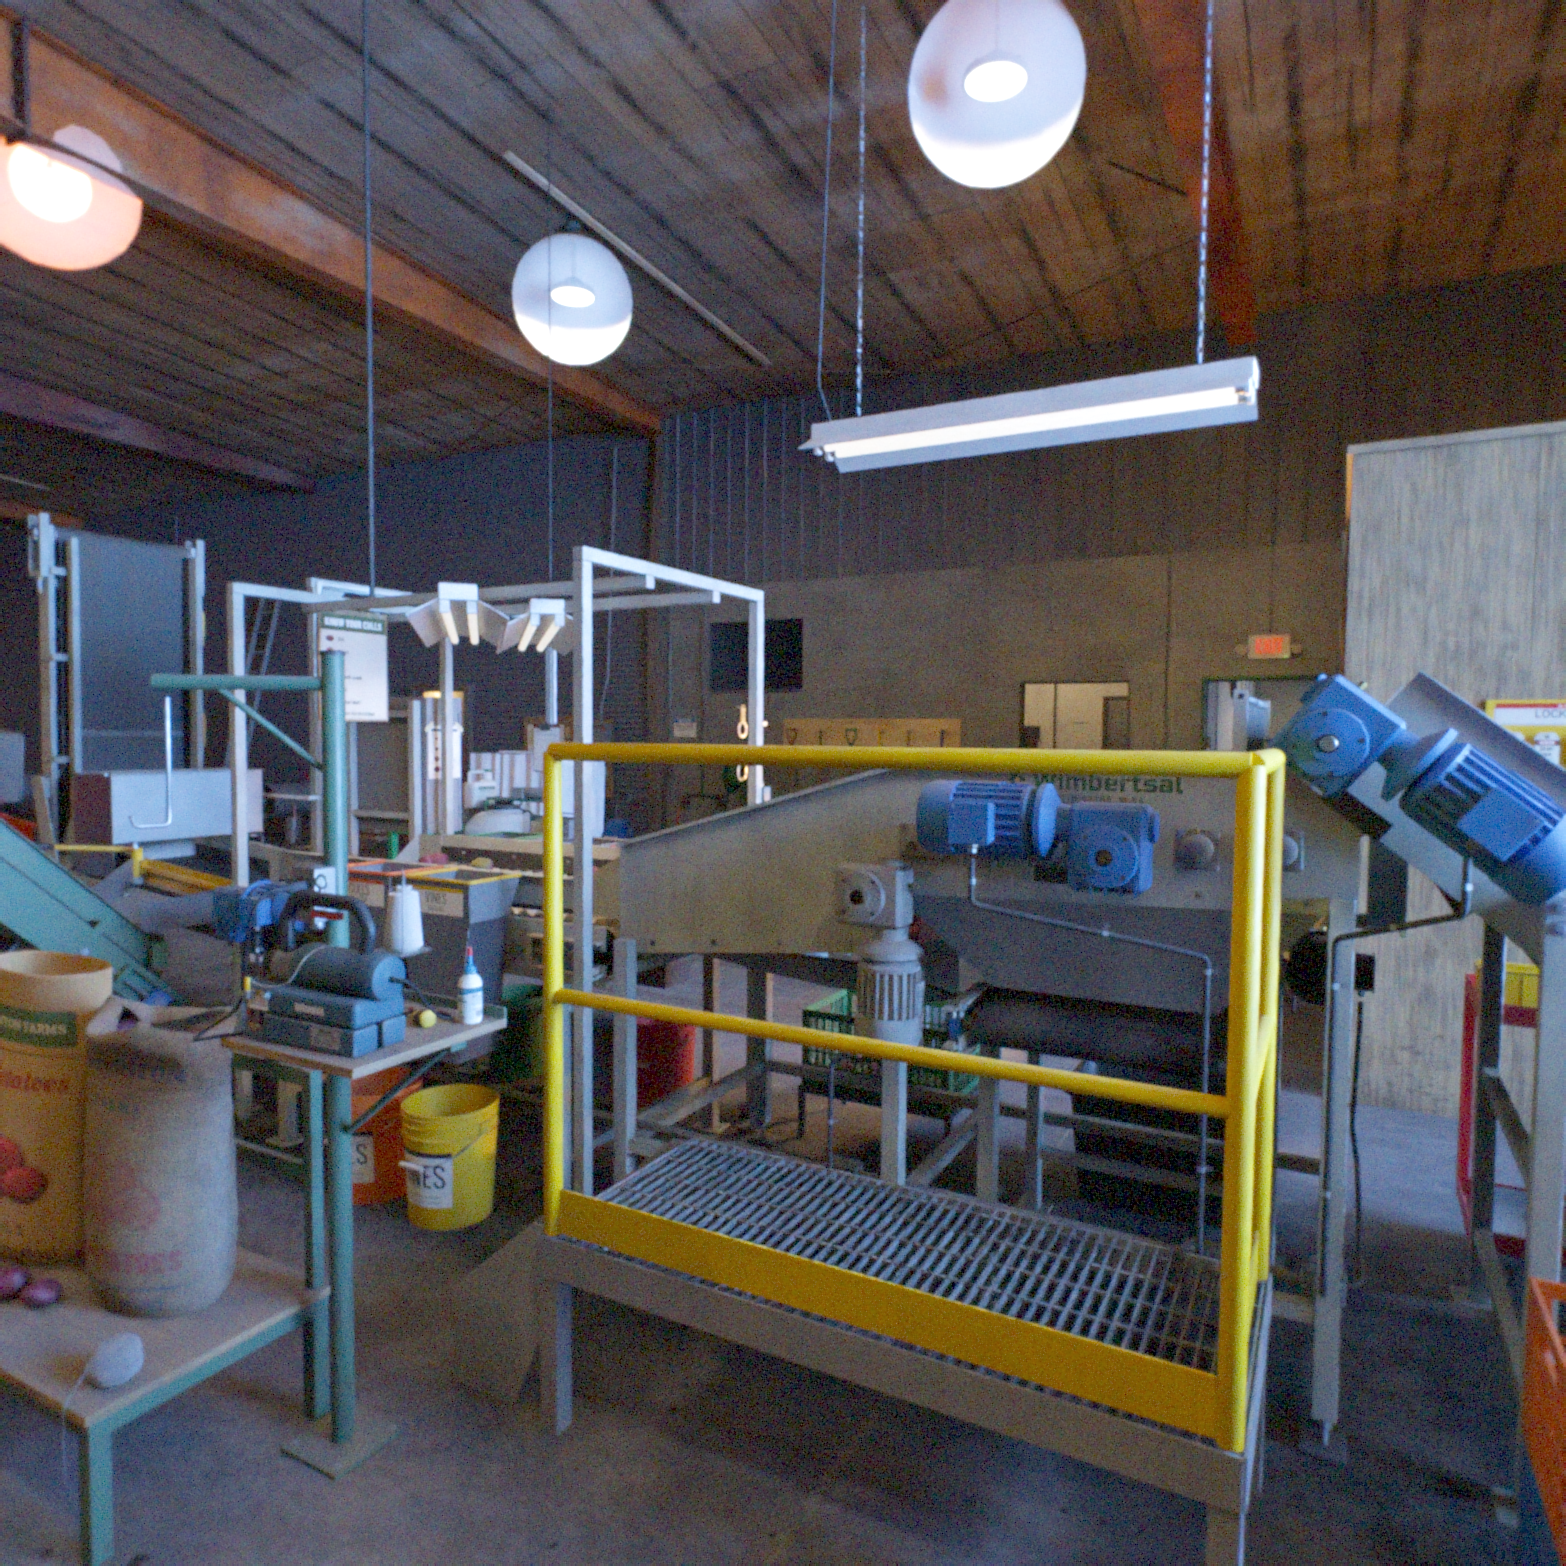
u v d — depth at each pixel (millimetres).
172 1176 2149
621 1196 2454
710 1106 4023
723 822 2965
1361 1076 4368
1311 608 8626
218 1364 2103
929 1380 1824
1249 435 8805
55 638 4873
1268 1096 2076
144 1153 2147
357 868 3564
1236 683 12517
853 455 3264
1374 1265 3033
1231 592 8917
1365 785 2167
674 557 11721
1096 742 13858
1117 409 2738
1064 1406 1708
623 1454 2213
